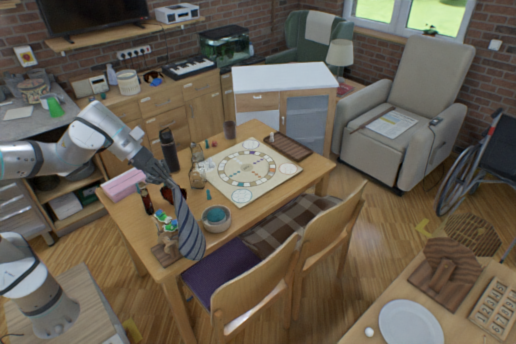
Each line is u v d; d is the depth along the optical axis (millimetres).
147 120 2647
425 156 2377
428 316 1046
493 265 1211
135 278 2094
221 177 1726
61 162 979
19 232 2153
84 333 1179
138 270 2050
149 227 1470
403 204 2590
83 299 1286
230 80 3050
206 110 3005
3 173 856
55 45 2182
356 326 1040
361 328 1035
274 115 2419
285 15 3595
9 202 1889
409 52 2762
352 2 3335
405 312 1066
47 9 2085
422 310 1062
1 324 1869
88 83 2427
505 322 1037
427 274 1168
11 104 2128
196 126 3011
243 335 1797
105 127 1004
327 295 1981
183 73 2701
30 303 1062
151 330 1825
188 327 1596
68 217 2372
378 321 1051
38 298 1070
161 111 2696
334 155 3134
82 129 936
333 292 1996
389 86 2979
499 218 2452
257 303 1375
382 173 2616
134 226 1475
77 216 2379
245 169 1777
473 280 1009
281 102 2361
